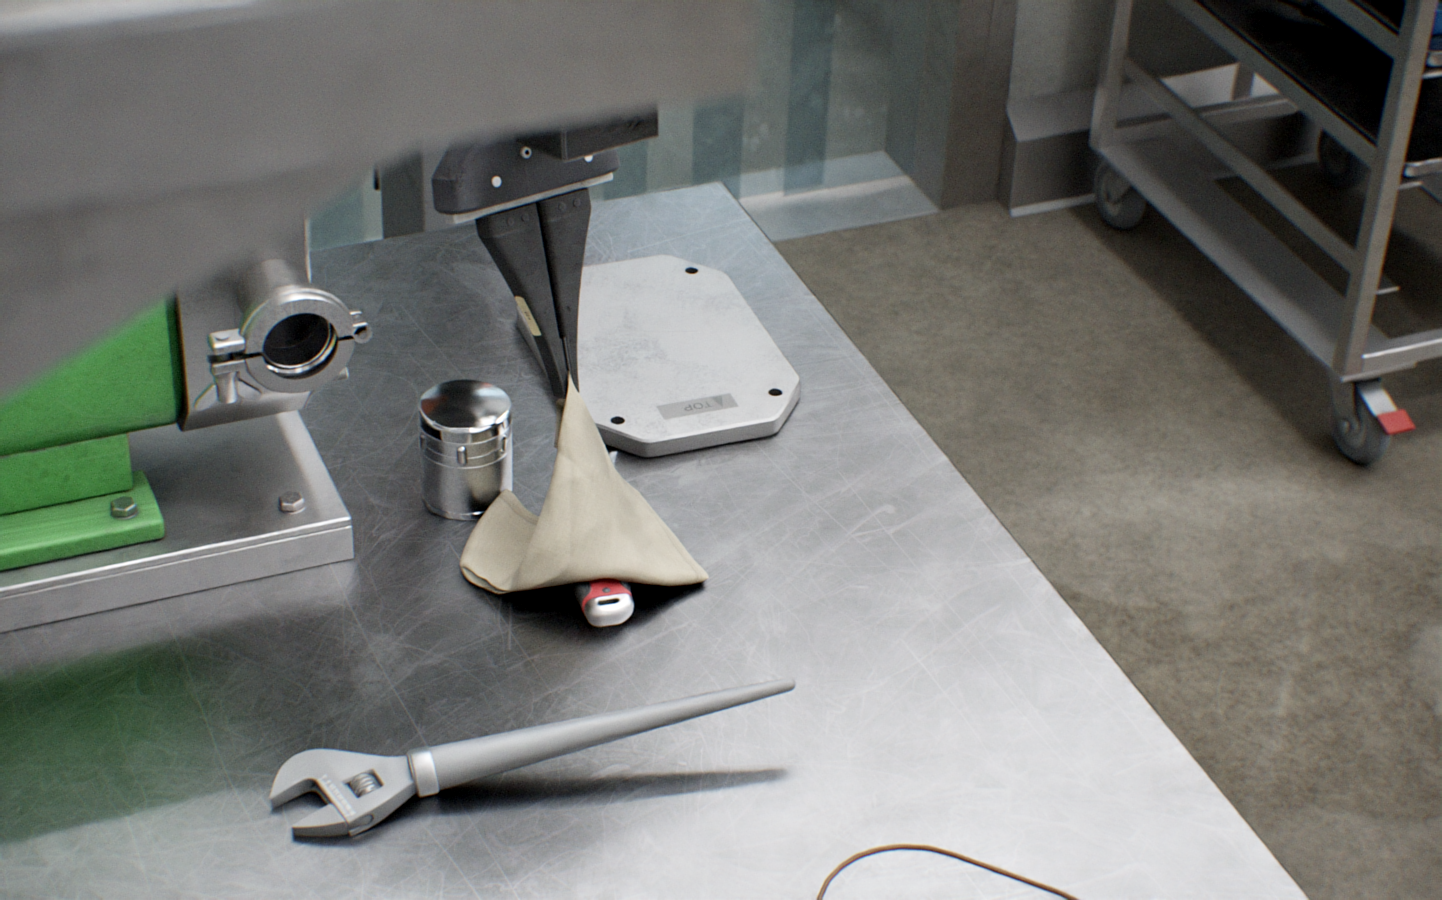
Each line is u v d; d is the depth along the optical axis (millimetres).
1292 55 3295
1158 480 3224
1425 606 3040
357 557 1572
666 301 1791
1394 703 2897
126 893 1341
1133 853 1390
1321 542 3133
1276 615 3017
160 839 1373
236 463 1594
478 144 1483
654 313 1778
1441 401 3388
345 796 1385
